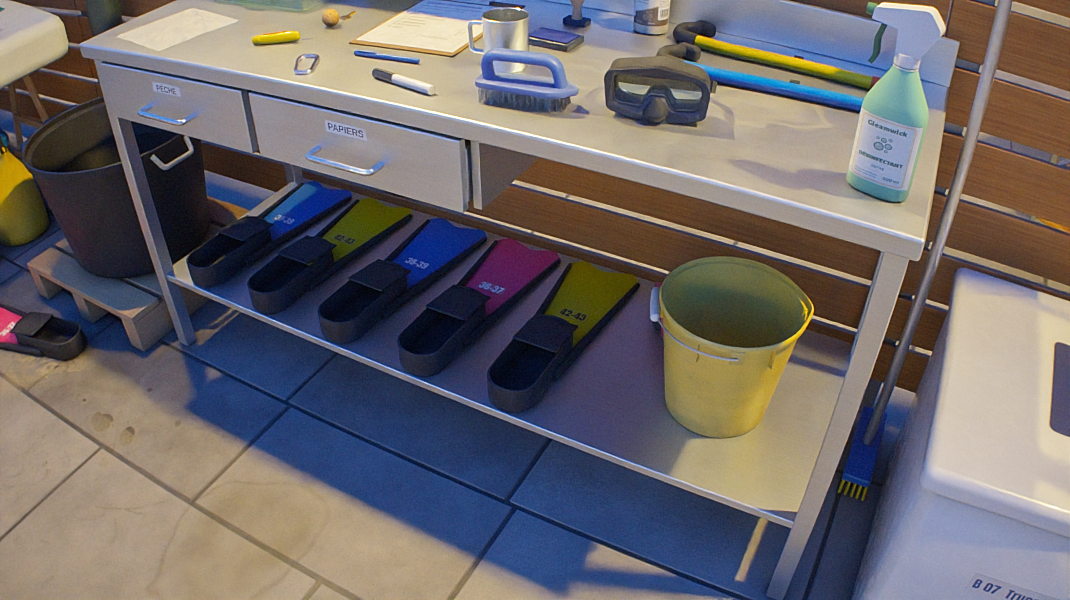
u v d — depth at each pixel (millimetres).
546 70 1352
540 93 1196
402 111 1246
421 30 1506
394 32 1500
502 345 1765
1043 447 1099
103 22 2279
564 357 1696
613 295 1893
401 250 2031
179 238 2173
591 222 1990
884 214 998
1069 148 1322
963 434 1128
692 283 1585
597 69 1357
